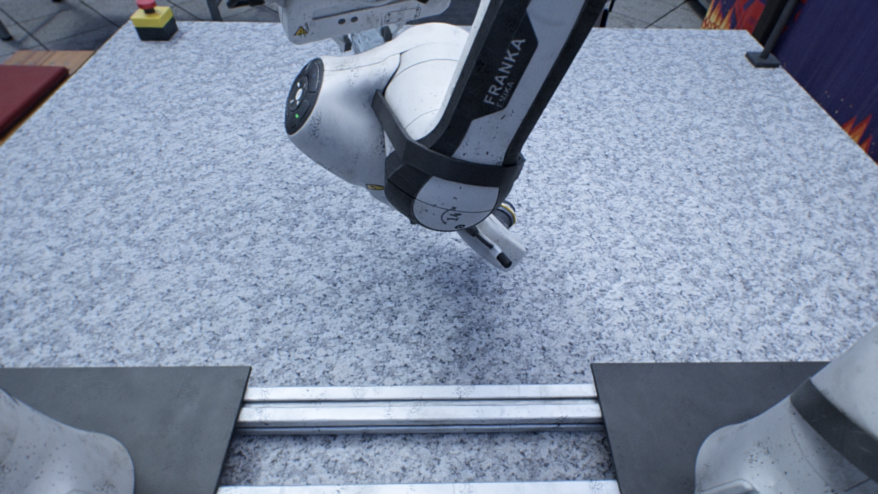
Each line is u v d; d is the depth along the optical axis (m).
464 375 0.592
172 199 0.790
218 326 0.630
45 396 0.513
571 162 0.882
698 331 0.644
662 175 0.864
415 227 0.761
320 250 0.723
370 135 0.413
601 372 0.548
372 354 0.608
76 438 0.419
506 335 0.632
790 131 0.968
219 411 0.507
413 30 0.391
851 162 0.904
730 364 0.559
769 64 1.140
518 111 0.301
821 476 0.341
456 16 1.387
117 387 0.522
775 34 1.109
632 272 0.710
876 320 0.663
